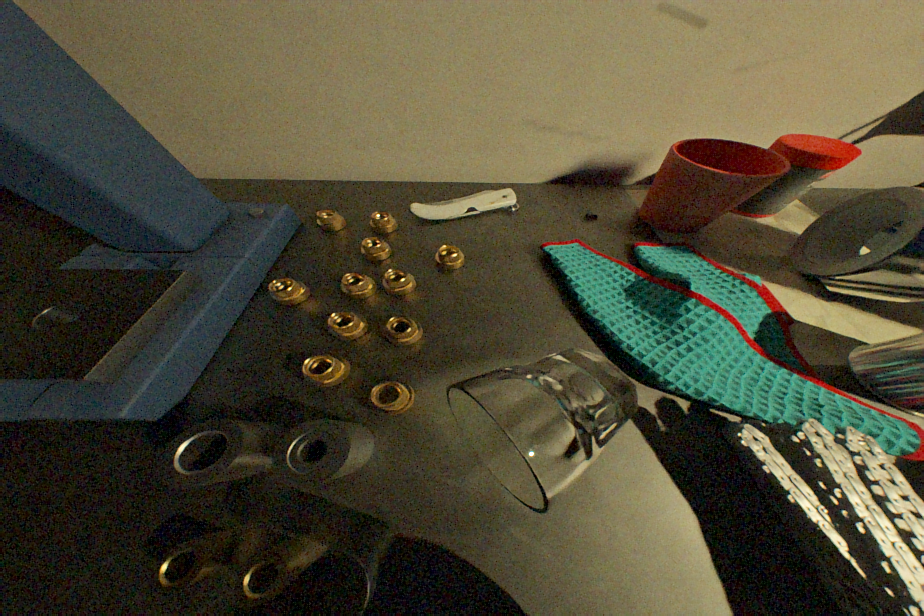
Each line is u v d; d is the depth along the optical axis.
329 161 0.389
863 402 0.202
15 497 0.160
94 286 0.204
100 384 0.172
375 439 0.183
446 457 0.177
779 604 0.138
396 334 0.215
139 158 0.202
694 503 0.164
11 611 0.132
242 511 0.158
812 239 0.298
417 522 0.156
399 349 0.227
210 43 0.272
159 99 0.317
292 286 0.242
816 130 0.351
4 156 0.161
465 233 0.330
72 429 0.184
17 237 0.309
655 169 0.402
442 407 0.198
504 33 0.266
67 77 0.165
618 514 0.160
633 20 0.258
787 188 0.319
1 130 0.147
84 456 0.174
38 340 0.175
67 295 0.198
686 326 0.221
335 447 0.144
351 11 0.252
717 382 0.200
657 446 0.184
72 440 0.179
